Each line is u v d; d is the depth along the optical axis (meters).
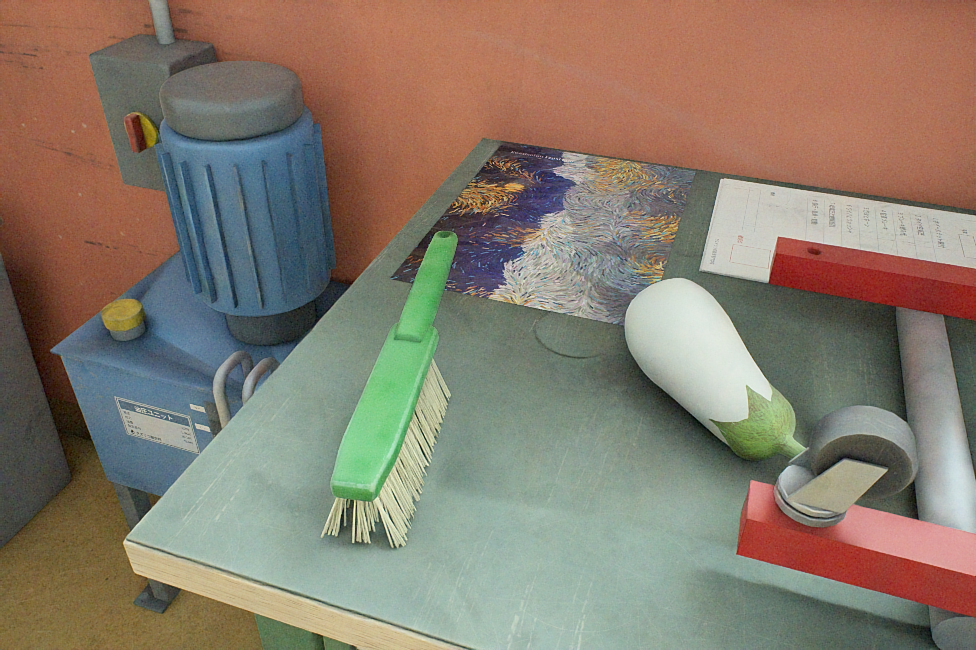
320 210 1.027
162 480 1.171
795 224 0.839
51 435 1.535
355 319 0.698
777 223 0.841
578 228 0.833
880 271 0.650
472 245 0.802
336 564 0.490
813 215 0.856
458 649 0.449
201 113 0.879
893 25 0.806
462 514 0.523
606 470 0.557
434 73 0.996
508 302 0.722
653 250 0.799
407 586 0.478
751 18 0.845
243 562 0.491
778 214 0.857
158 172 1.092
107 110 1.061
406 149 1.068
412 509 0.522
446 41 0.968
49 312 1.516
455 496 0.536
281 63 1.058
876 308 0.722
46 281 1.467
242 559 0.493
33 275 1.470
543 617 0.462
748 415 0.538
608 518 0.522
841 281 0.665
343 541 0.505
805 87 0.865
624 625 0.459
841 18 0.818
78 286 1.446
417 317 0.582
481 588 0.478
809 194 0.896
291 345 1.087
